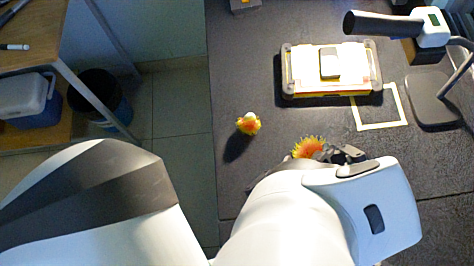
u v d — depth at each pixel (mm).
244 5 846
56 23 1031
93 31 1615
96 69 1638
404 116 714
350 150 347
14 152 1847
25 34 1030
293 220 185
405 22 466
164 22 1604
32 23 1046
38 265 148
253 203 220
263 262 145
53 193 153
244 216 217
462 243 604
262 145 718
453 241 608
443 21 467
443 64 754
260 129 733
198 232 1587
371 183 218
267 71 789
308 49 768
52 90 1605
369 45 752
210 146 1750
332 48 755
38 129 1681
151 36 1689
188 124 1811
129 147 192
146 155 192
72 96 1635
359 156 319
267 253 151
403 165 674
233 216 666
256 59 805
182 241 189
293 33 824
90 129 1855
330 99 746
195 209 1630
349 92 728
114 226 161
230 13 866
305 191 218
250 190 361
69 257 152
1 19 1037
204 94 1875
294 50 770
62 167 164
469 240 604
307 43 808
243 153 715
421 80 727
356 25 454
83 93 1240
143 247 167
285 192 216
